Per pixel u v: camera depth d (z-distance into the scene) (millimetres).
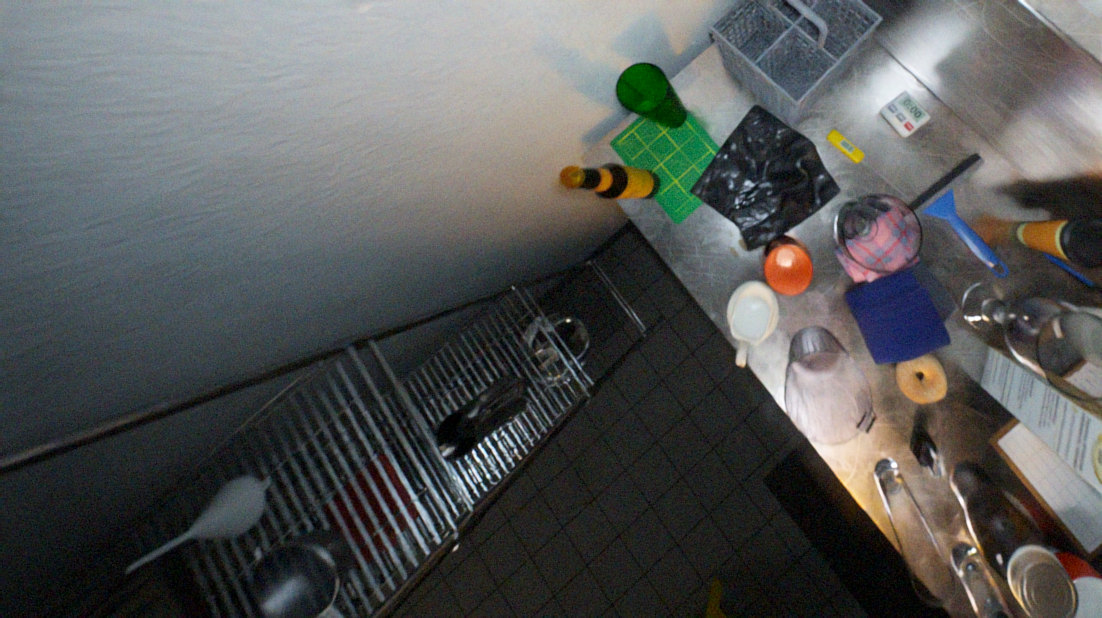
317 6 241
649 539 1309
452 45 328
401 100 336
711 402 1366
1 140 193
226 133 261
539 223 784
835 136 559
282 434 713
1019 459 485
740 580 1267
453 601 1324
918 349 487
